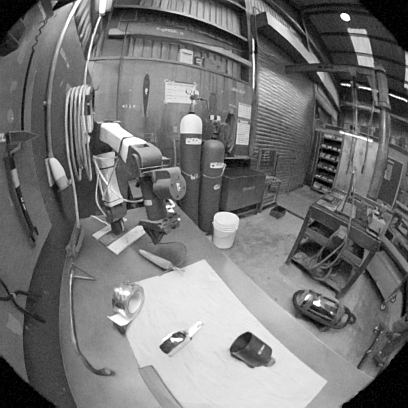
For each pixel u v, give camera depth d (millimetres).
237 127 2257
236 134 2304
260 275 1385
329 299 748
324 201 1236
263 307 328
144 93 1421
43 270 244
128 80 1266
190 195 1685
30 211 230
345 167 1764
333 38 2164
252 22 1415
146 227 398
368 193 1320
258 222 2358
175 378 154
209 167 1669
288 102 2588
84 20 452
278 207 2707
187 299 361
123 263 459
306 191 3964
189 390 128
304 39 2318
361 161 1465
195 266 479
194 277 435
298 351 180
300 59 2043
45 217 310
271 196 2707
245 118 2271
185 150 1493
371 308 555
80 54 495
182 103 1699
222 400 101
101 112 1277
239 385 133
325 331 637
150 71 1332
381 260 768
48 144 361
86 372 104
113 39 956
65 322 203
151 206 362
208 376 162
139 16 950
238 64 1985
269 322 281
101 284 361
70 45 303
